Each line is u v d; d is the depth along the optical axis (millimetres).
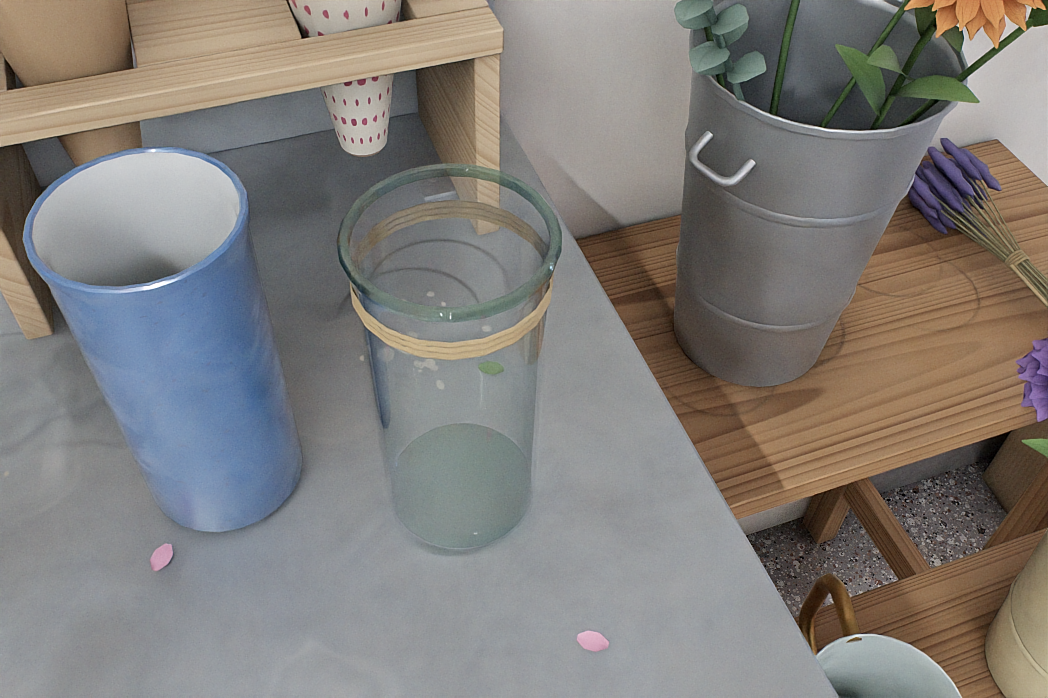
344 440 486
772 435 689
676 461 482
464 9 491
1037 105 906
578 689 408
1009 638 769
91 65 447
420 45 470
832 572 1339
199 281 339
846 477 680
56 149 586
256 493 437
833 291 637
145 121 593
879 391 716
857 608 846
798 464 674
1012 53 842
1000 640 786
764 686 411
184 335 352
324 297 548
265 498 444
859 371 728
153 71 451
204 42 466
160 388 368
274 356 409
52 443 481
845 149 532
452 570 442
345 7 466
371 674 411
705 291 664
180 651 415
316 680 408
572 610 431
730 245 616
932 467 1417
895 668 712
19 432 485
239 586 435
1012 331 757
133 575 437
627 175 788
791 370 703
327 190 605
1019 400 713
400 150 632
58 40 429
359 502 464
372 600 432
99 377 376
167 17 480
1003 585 863
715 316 672
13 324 530
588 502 466
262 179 611
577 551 449
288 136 635
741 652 420
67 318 356
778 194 566
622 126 749
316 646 418
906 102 620
